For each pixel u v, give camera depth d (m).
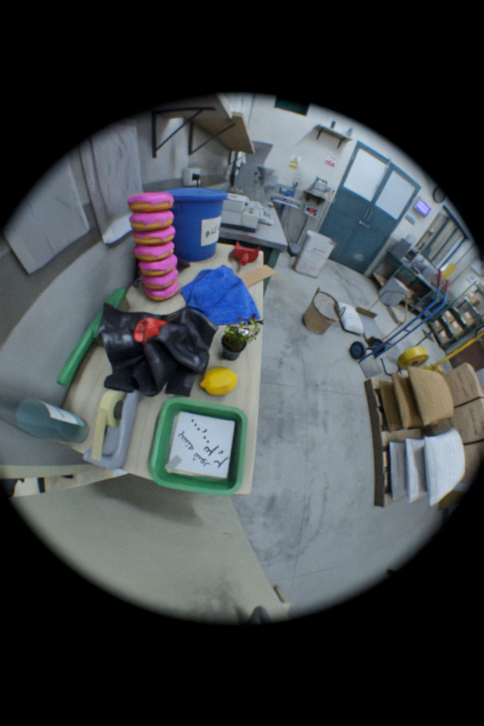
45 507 0.107
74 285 0.242
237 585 0.119
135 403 0.272
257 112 0.830
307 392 1.269
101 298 0.341
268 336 1.490
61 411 0.189
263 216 0.791
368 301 2.299
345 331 1.737
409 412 0.859
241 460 0.245
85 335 0.266
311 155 1.289
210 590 0.102
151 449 0.254
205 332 0.355
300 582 0.507
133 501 0.300
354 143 0.903
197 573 0.133
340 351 1.558
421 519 0.670
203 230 0.448
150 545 0.167
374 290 2.648
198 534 0.258
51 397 0.222
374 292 2.591
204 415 0.299
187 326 0.325
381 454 0.970
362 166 1.175
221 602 0.082
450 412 0.702
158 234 0.279
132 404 0.260
